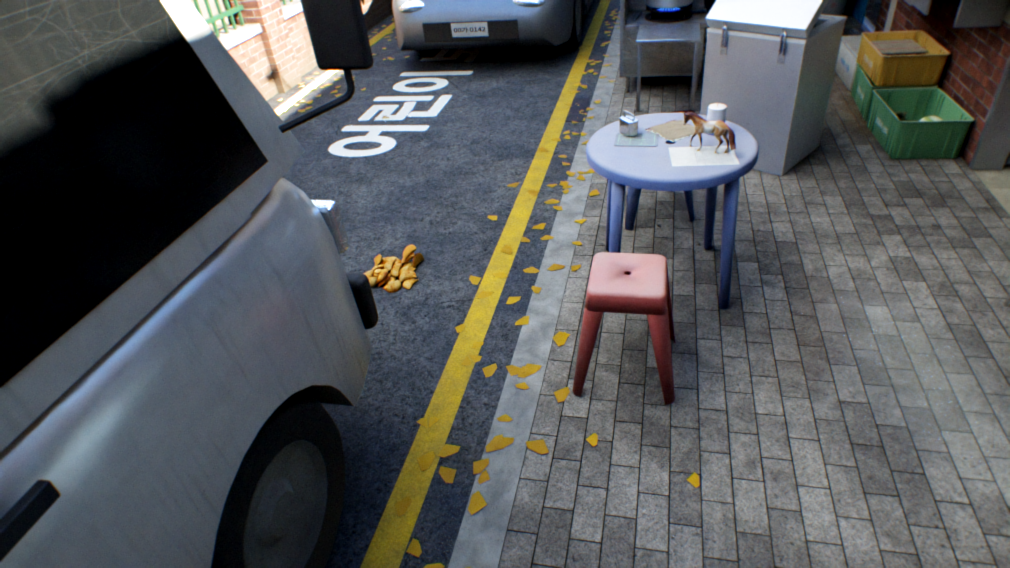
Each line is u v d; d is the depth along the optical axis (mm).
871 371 2424
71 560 1061
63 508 1057
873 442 2158
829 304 2765
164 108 1256
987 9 3353
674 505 2028
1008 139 3481
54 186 1034
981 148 3537
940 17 4144
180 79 1297
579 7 6290
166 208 1255
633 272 2295
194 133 1331
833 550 1861
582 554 1919
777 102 3554
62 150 1049
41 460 1044
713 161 2467
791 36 3369
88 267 1090
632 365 2563
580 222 3510
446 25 5623
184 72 1308
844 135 4126
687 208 3383
